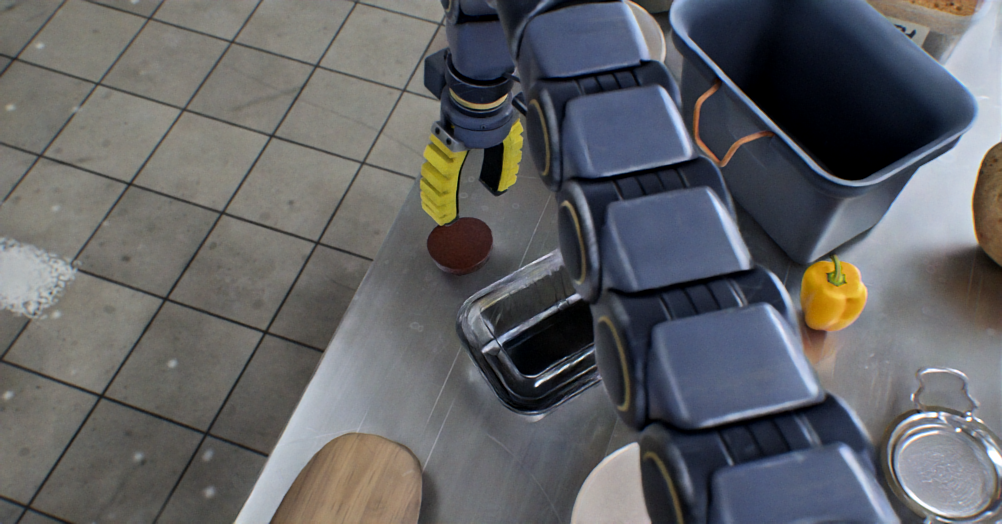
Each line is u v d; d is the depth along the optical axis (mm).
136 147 1916
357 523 634
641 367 323
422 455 689
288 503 657
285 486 681
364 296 762
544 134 395
